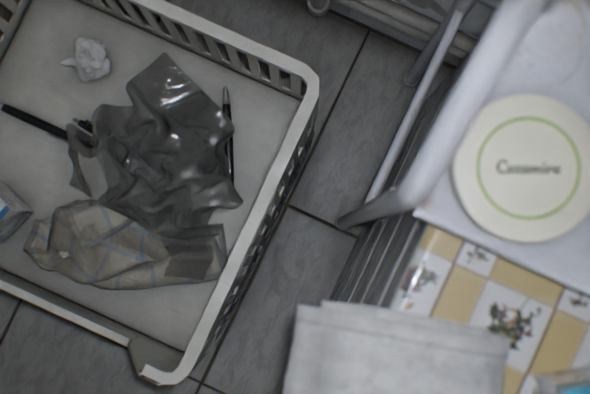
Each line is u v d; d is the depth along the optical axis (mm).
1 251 1289
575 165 656
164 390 1555
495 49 541
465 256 719
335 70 1587
